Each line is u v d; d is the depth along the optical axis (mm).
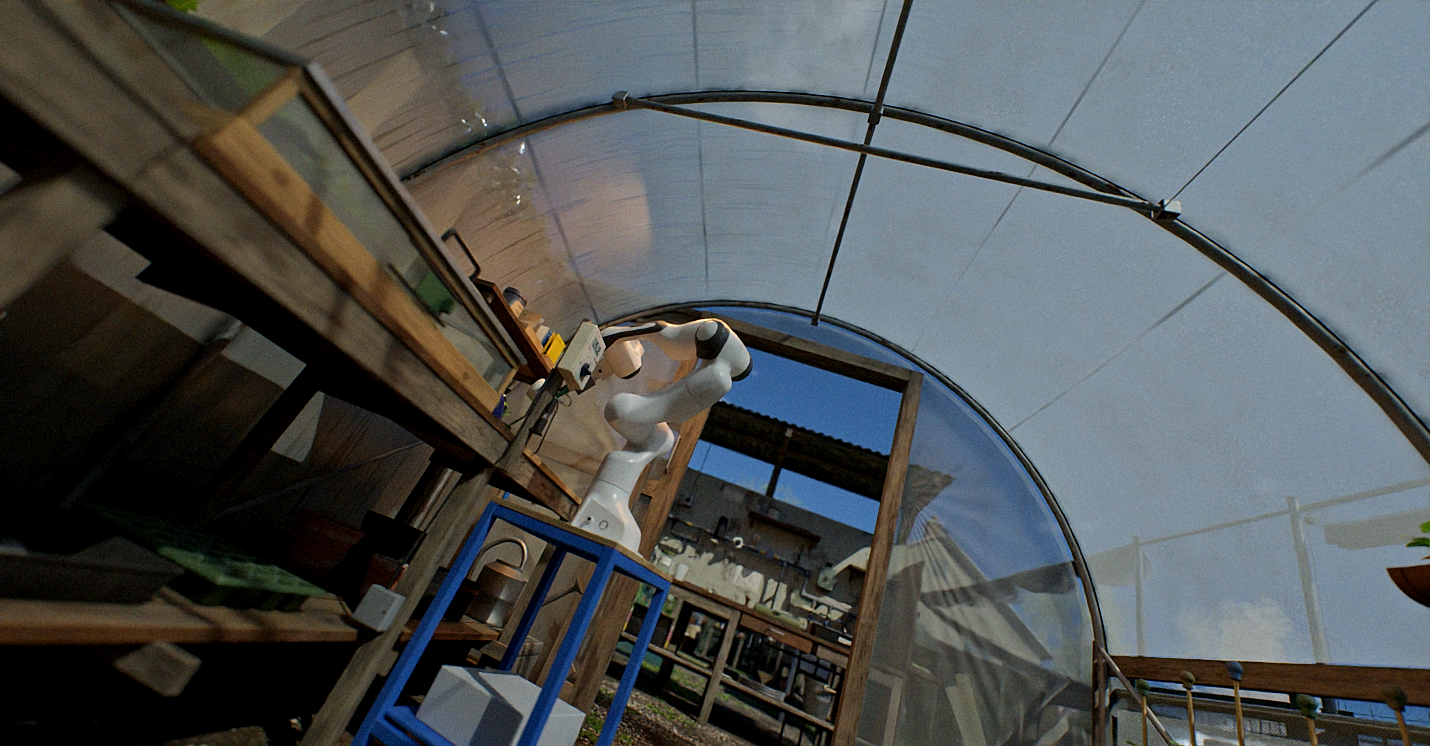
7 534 746
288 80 626
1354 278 1130
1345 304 1158
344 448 1993
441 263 955
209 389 1476
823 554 4148
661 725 2757
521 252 2105
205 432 1372
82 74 417
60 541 749
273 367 1494
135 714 948
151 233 819
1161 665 1703
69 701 909
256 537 1328
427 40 1382
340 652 1070
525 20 1457
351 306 716
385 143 1493
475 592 1613
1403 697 958
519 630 1379
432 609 1104
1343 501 2594
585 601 1018
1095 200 1415
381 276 838
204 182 515
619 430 1369
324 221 720
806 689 3451
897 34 1440
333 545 1313
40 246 435
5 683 883
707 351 1350
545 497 1538
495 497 1220
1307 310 1225
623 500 1313
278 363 1504
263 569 965
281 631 853
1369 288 1113
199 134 504
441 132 1985
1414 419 1081
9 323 1074
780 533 4243
